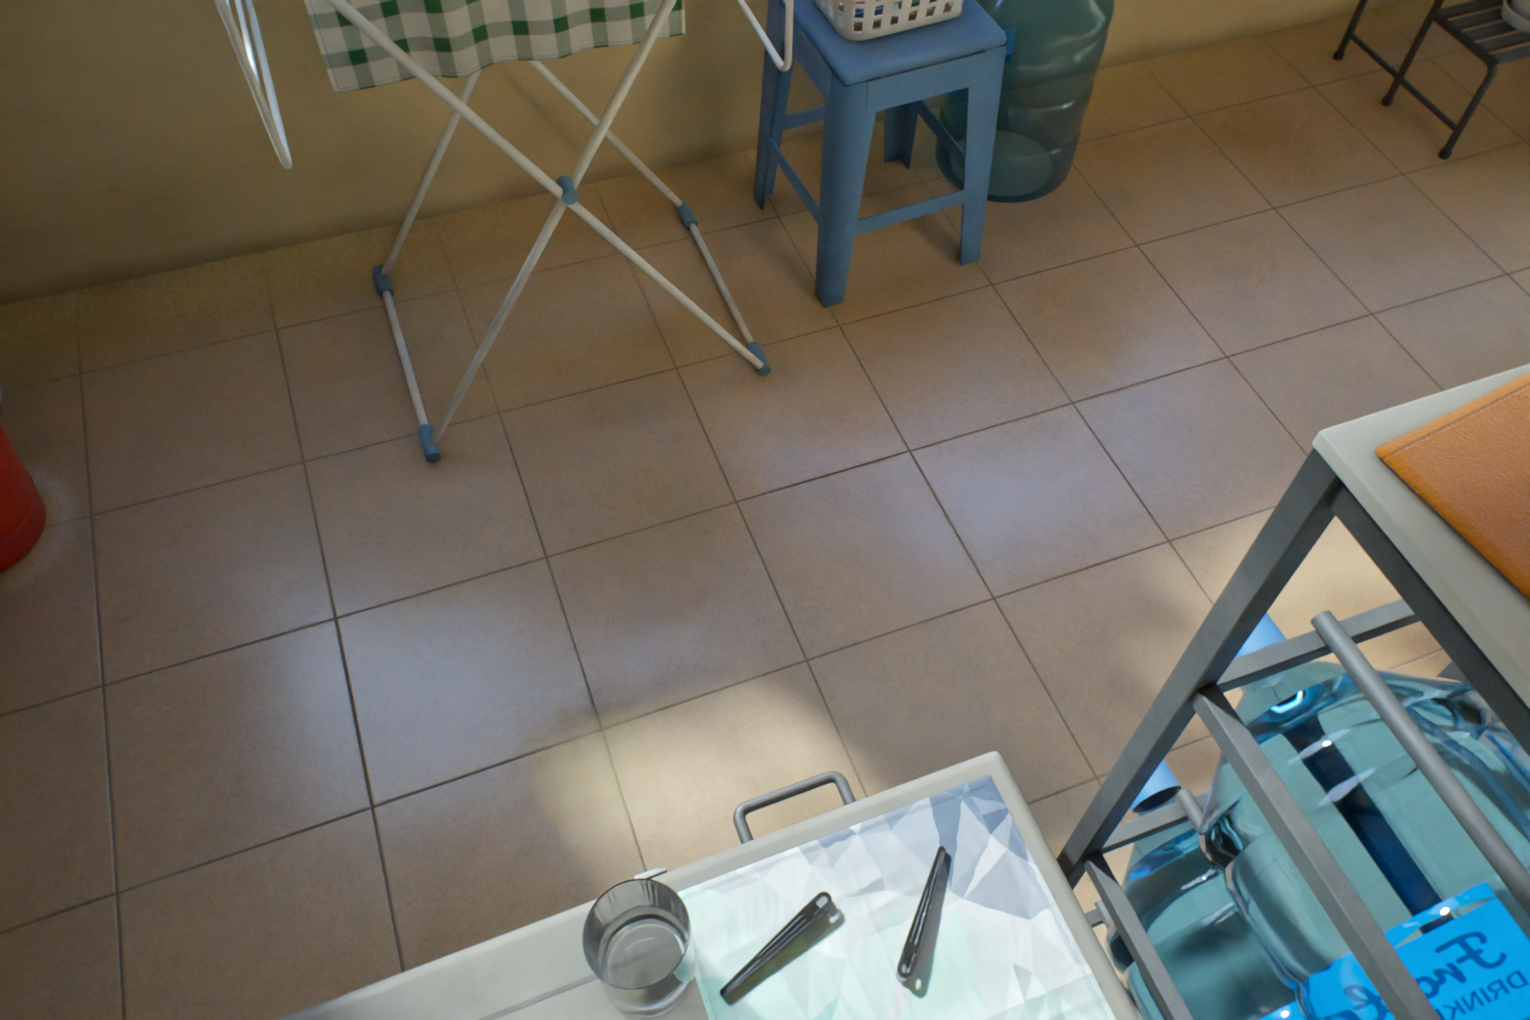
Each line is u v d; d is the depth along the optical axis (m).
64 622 1.657
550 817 1.518
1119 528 1.817
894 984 0.933
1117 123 2.402
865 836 1.001
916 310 2.077
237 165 1.956
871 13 1.740
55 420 1.862
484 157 2.112
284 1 1.782
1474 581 0.557
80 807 1.506
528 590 1.713
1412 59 2.379
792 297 2.085
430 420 1.891
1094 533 1.809
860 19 1.745
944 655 1.675
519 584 1.719
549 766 1.558
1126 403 1.966
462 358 1.970
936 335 2.044
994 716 1.623
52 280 1.995
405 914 1.443
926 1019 0.919
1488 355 2.058
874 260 2.148
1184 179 2.307
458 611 1.689
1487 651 0.545
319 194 2.051
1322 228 2.236
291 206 2.049
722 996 0.918
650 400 1.934
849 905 0.967
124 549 1.730
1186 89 2.475
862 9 1.795
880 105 1.797
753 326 2.040
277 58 1.844
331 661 1.637
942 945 0.952
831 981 0.933
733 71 2.165
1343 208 2.271
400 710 1.597
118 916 1.431
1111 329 2.065
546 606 1.699
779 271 2.122
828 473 1.859
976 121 1.906
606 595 1.713
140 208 1.953
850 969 0.939
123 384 1.909
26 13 1.675
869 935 0.954
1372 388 2.004
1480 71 2.544
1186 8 2.462
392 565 1.730
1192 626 1.719
